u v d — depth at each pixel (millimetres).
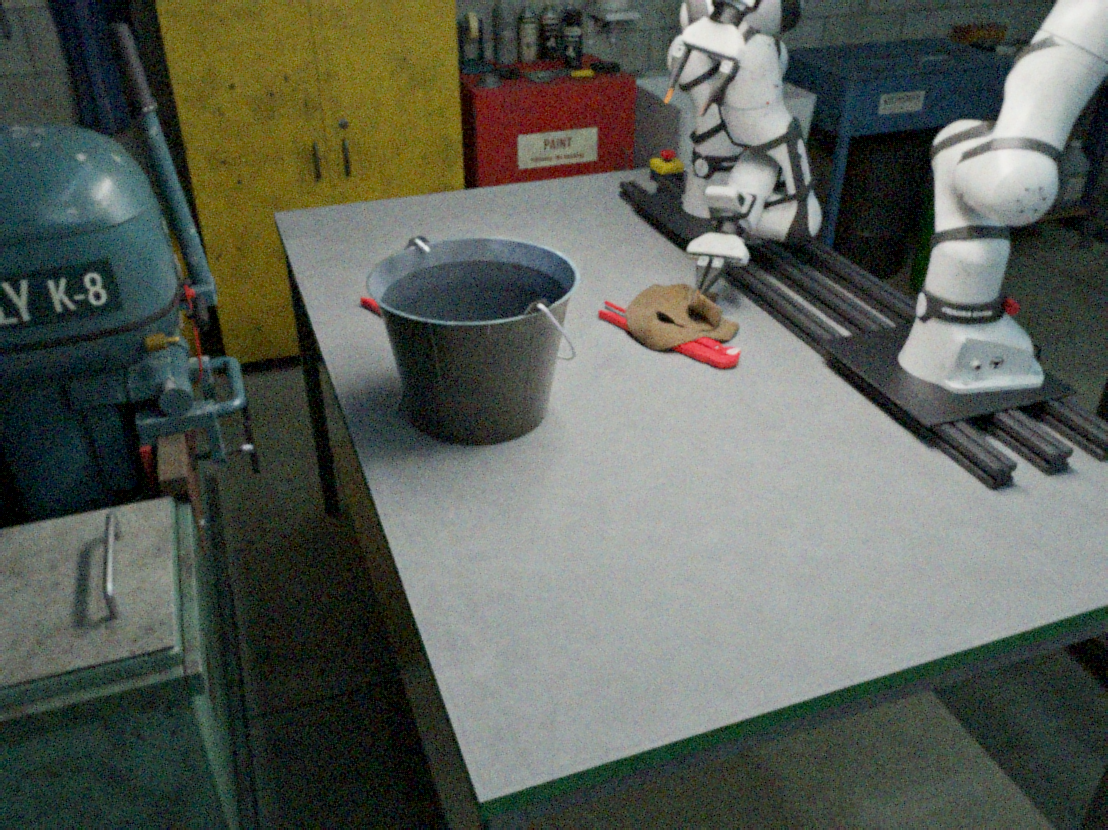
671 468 1449
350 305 1928
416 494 1394
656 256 2141
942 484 1414
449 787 1767
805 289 1949
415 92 3184
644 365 1719
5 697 1076
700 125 2142
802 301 1944
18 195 1192
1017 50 4189
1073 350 3692
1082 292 4138
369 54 3075
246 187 3149
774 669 1109
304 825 1961
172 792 1233
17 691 1078
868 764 1809
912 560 1271
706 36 1619
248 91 3007
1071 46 1320
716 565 1262
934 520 1343
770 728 1094
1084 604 1200
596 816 1716
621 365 1719
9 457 1463
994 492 1398
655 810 1726
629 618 1179
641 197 2332
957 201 1486
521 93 3308
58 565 1244
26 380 1297
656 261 2117
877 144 4020
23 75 3192
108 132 3177
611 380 1673
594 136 3479
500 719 1048
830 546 1295
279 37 2960
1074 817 1976
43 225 1205
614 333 1824
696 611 1190
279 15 2930
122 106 3244
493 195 2482
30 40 3147
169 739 1187
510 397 1451
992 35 4256
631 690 1083
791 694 1078
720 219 1848
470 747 1017
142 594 1198
